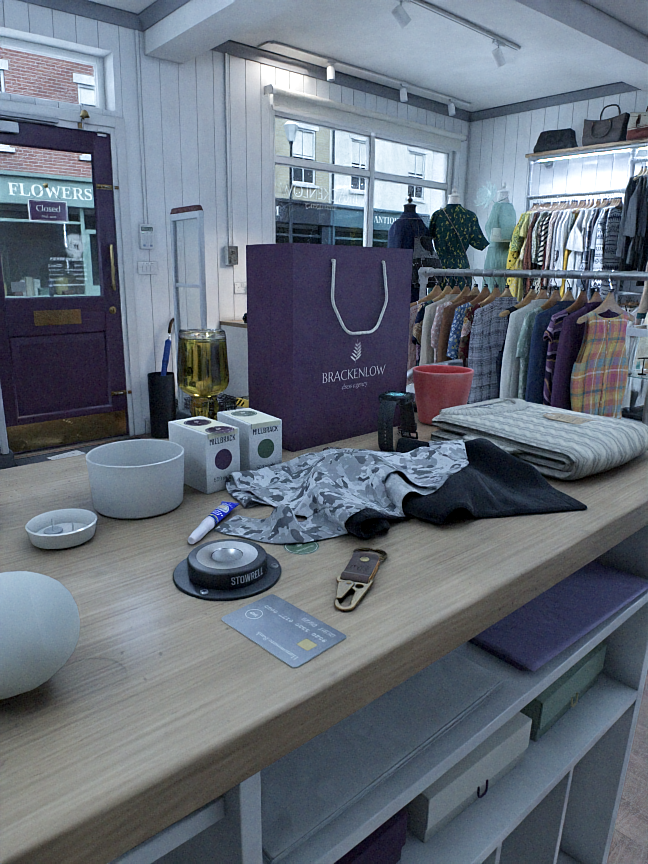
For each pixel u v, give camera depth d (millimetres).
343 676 403
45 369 3920
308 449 912
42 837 279
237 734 349
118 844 307
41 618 349
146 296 4269
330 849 490
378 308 963
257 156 4617
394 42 4223
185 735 346
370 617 469
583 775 1083
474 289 2815
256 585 510
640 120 4714
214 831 449
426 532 625
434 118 5796
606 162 5191
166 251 4297
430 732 605
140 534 612
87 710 364
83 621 458
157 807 320
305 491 695
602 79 4895
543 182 5657
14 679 342
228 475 735
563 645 756
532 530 632
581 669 925
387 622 463
